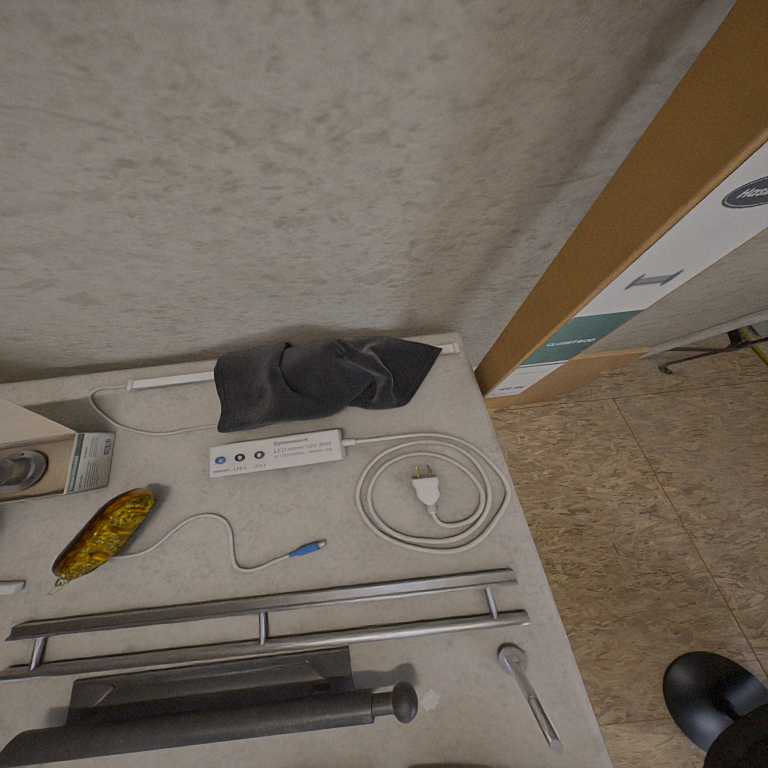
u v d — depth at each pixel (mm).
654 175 100
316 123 115
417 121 118
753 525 835
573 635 758
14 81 93
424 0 85
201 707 212
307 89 103
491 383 293
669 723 683
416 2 85
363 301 270
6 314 226
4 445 278
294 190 144
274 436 296
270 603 233
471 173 145
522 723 202
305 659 220
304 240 180
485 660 216
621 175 112
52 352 308
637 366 1055
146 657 222
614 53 103
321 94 105
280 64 96
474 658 217
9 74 91
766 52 70
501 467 272
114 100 100
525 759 195
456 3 86
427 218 173
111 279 197
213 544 258
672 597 778
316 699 198
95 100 100
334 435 270
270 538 258
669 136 93
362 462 281
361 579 242
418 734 202
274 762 201
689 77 85
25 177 123
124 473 289
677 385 1017
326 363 263
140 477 286
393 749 200
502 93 111
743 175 84
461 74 104
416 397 305
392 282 242
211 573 249
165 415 312
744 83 74
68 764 206
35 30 82
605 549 831
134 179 129
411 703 189
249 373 308
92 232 156
